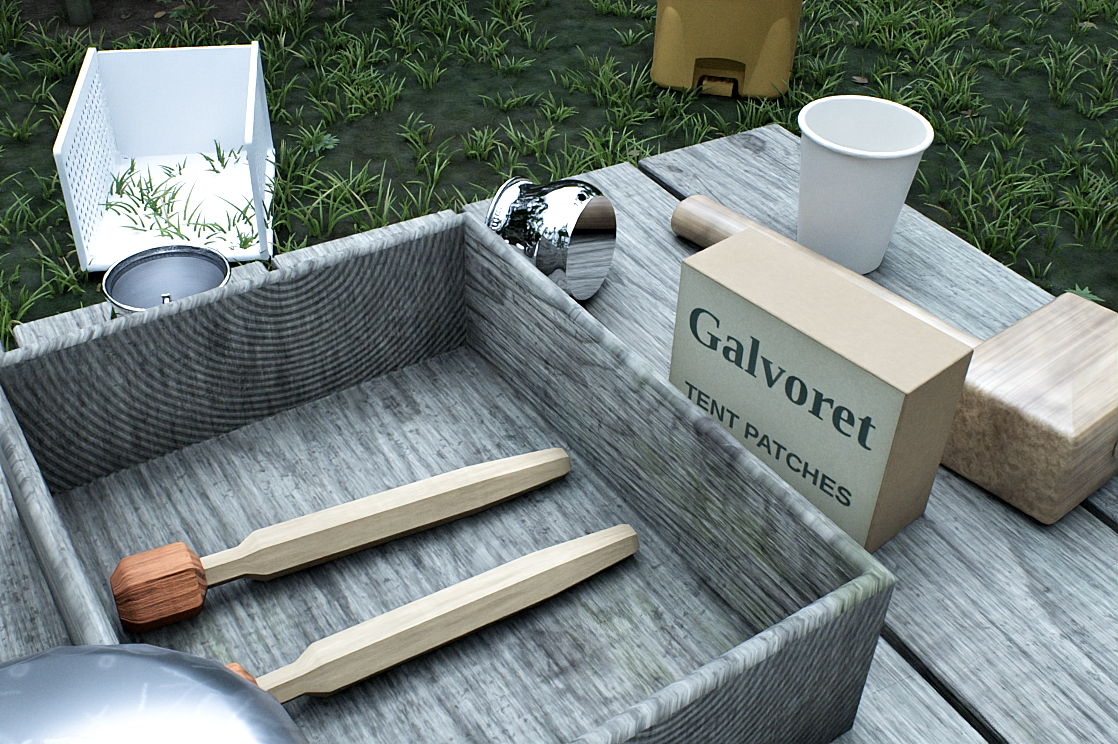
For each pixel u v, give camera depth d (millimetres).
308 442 583
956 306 711
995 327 695
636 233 767
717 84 2664
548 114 2558
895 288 725
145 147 2340
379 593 506
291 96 2615
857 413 507
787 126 2549
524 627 494
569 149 2445
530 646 486
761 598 480
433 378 627
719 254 562
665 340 674
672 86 2675
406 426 595
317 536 504
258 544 496
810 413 529
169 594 474
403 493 526
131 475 561
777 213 795
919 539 553
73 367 518
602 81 2608
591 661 481
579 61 2811
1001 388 554
